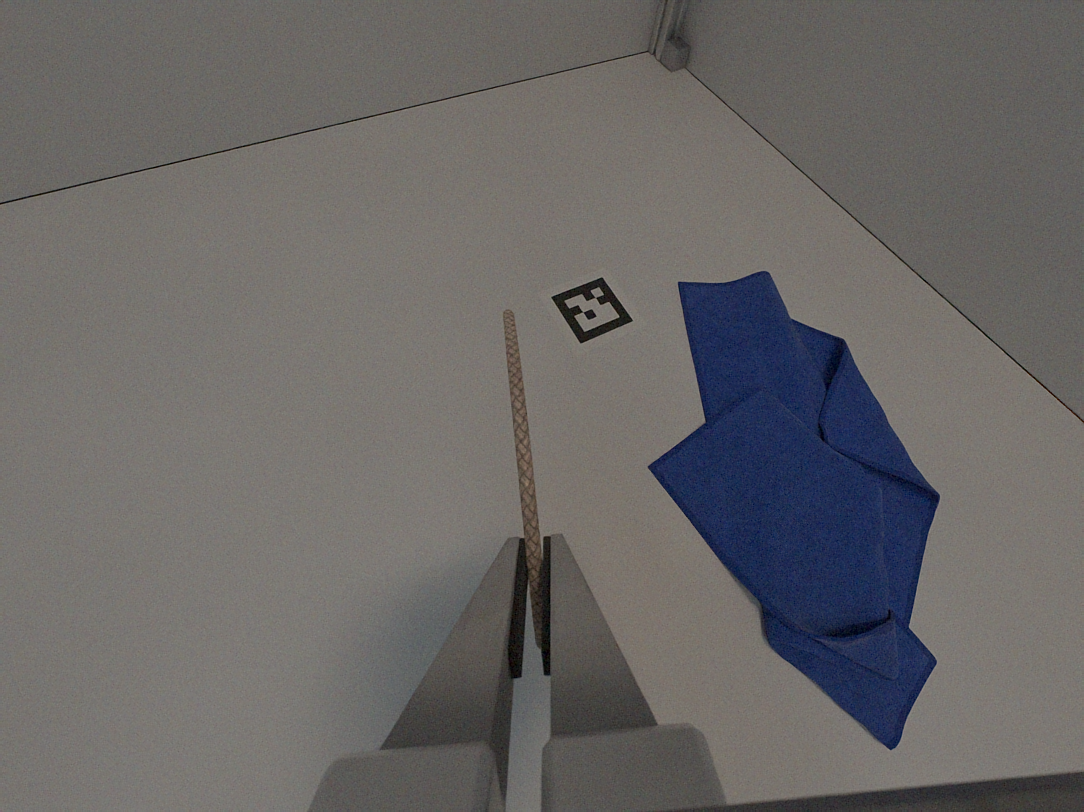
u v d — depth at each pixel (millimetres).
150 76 361
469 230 414
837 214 475
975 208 379
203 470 293
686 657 269
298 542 278
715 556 298
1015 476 348
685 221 447
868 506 304
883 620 272
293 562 273
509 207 433
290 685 245
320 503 290
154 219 385
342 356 341
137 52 346
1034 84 318
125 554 266
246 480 292
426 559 281
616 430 334
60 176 383
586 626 70
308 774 229
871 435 336
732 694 262
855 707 257
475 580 278
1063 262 346
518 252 407
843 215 475
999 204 364
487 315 371
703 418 346
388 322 359
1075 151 315
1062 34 297
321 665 250
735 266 425
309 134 455
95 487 282
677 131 517
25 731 226
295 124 445
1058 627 298
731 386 356
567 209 439
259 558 272
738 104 538
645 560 293
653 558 294
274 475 296
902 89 387
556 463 318
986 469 348
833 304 414
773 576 283
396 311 365
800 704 263
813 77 448
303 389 326
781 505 309
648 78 563
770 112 506
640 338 375
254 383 324
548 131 494
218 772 226
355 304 364
